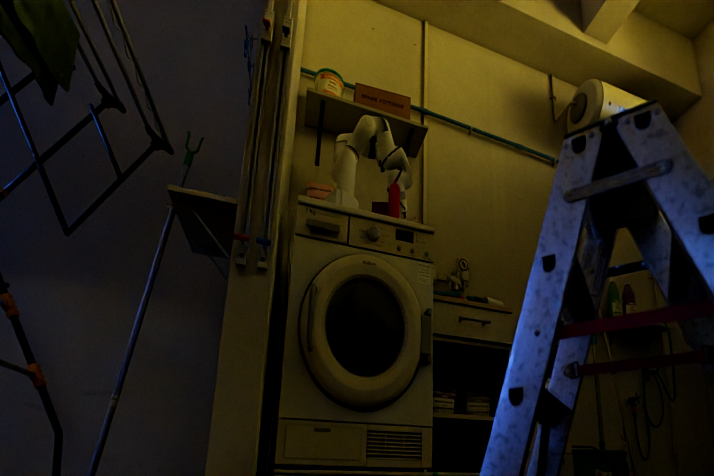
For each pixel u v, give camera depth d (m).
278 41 1.565
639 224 1.197
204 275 1.954
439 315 1.863
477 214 2.612
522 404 0.879
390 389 1.504
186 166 1.475
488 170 2.719
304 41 2.415
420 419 1.571
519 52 2.969
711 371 1.036
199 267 1.953
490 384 2.134
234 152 2.128
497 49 2.951
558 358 1.245
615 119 0.891
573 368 1.210
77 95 1.916
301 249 1.539
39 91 1.864
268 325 1.389
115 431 1.706
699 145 3.277
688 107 3.386
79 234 1.804
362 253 1.625
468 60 2.860
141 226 1.899
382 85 2.552
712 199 0.765
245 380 1.280
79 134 1.885
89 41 1.503
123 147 1.941
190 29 2.178
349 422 1.484
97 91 1.951
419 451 1.547
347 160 1.749
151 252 1.892
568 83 3.195
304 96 2.341
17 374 1.631
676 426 2.863
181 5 2.188
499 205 2.692
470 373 2.331
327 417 1.448
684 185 0.795
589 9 2.854
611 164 0.996
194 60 2.152
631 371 2.814
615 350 2.800
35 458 1.599
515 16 2.738
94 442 1.673
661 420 2.772
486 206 2.651
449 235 2.502
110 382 1.734
